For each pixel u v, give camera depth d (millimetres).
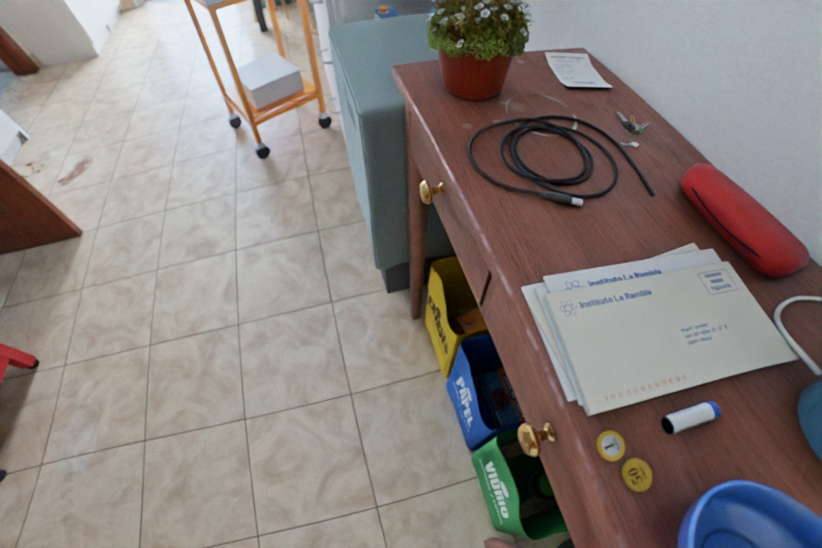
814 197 358
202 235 1476
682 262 348
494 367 1153
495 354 1010
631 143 460
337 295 1315
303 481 987
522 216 391
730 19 393
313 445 1042
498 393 1057
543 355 307
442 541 900
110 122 1978
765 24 364
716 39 412
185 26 2713
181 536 899
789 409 272
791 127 363
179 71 2278
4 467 989
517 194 409
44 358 1180
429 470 1002
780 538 213
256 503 952
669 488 245
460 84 490
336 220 1503
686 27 443
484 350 954
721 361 287
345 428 1069
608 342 301
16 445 1022
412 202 784
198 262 1402
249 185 1628
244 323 1259
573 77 556
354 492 972
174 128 1907
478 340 884
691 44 443
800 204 371
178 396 1115
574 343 302
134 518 920
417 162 639
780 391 281
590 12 598
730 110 418
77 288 1343
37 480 970
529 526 767
